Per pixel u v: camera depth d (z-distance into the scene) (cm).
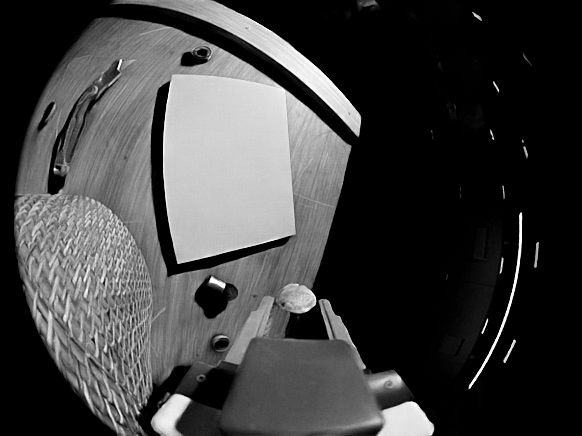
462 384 210.5
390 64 265.4
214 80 16.0
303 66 23.4
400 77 307.5
